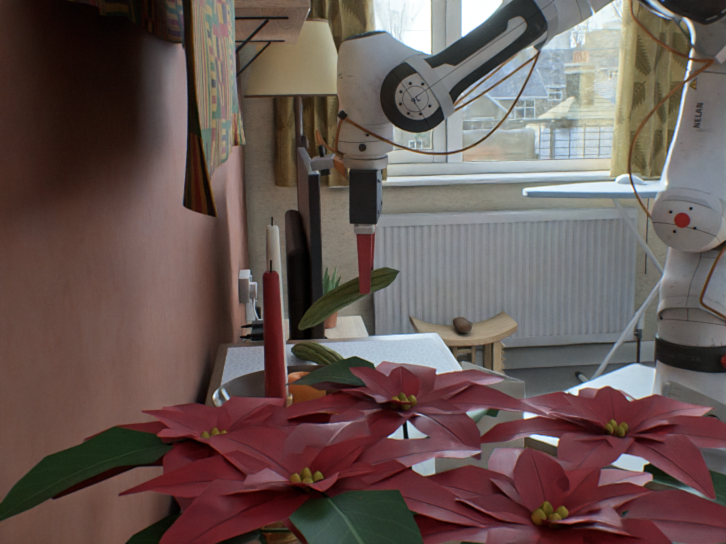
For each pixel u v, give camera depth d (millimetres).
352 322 3034
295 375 1172
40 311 531
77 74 655
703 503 361
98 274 702
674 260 1323
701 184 1179
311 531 325
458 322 3723
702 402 1258
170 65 1243
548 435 512
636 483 386
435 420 485
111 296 751
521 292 3962
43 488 424
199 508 357
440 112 1213
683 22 3812
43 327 536
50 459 442
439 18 3964
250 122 3791
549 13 1188
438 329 3767
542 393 3766
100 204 720
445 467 1035
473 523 352
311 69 3218
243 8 1697
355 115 1309
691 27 1226
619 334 4051
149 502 911
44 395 533
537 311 3992
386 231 3842
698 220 1168
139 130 940
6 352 463
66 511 574
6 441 458
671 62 3861
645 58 3897
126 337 815
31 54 533
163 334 1064
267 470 380
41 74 554
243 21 1983
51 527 537
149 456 438
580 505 360
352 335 2869
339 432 441
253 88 3275
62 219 593
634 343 4168
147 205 976
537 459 388
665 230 1196
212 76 741
